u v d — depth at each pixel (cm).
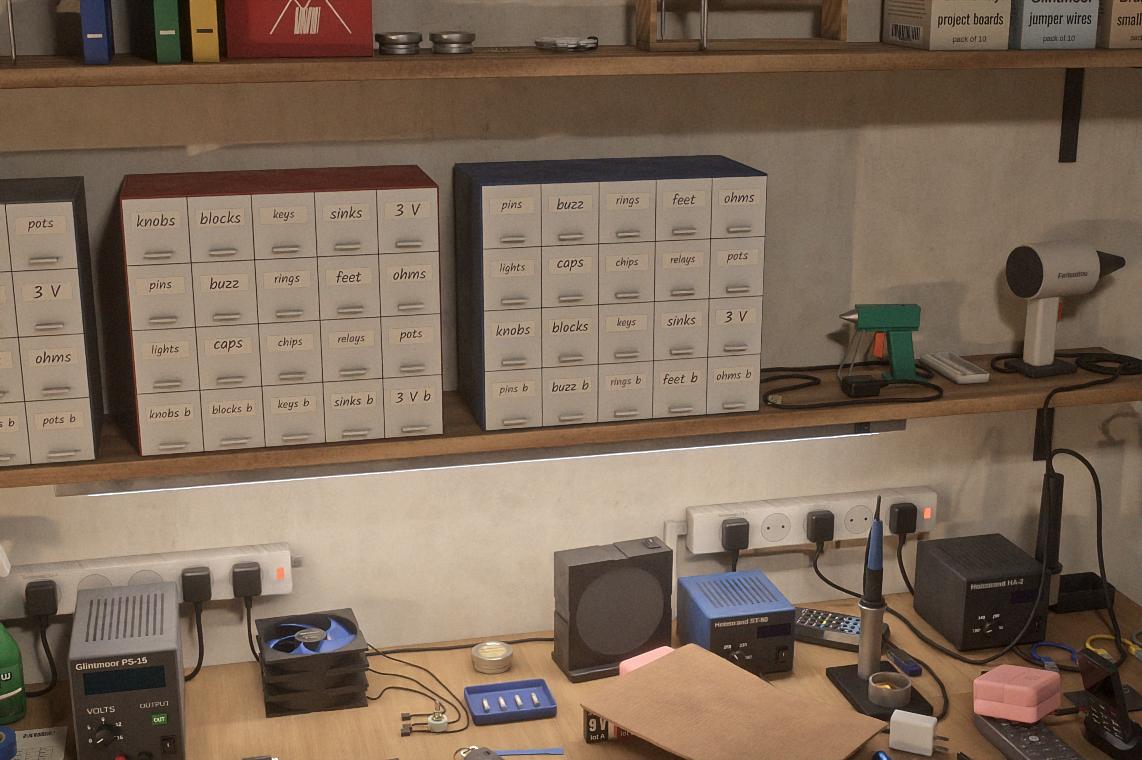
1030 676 176.4
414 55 168.9
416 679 191.2
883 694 181.8
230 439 169.0
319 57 166.0
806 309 202.0
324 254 166.4
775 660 191.9
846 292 202.8
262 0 163.3
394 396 172.6
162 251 162.1
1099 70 203.1
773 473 207.4
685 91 190.0
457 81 182.8
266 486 190.5
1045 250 195.4
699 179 174.5
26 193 162.2
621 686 178.0
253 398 168.7
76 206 160.9
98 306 179.6
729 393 182.6
